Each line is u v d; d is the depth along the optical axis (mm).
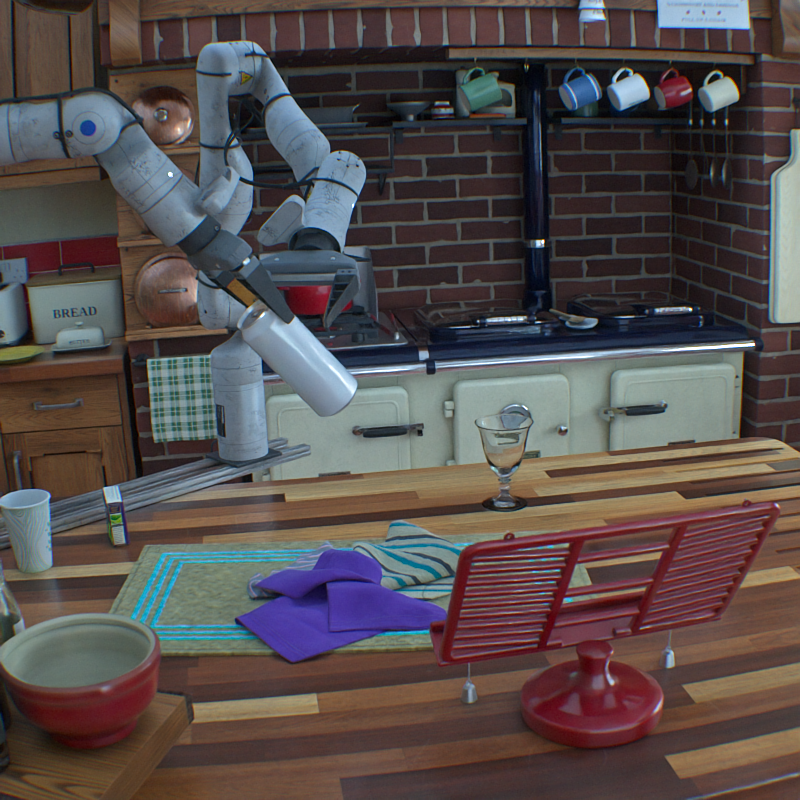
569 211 3508
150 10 2480
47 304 3142
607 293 3328
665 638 1191
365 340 2975
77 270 3339
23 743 874
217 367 1813
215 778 950
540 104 3275
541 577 935
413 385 2913
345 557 1382
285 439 1990
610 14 2674
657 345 2961
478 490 1728
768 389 3038
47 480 2985
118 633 953
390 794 921
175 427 2914
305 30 2572
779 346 3006
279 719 1057
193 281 2820
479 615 962
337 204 1430
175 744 1009
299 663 1176
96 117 1052
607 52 2739
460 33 2632
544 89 3275
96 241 3367
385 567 1390
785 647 1141
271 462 1891
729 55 2791
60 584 1401
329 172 1465
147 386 2932
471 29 2636
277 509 1676
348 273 1326
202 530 1595
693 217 3394
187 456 3004
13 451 2934
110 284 3158
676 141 3450
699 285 3403
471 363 2786
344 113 3056
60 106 1047
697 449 1887
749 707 1023
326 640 1217
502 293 3547
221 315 1770
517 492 1711
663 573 975
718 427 3033
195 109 2734
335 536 1555
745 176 2974
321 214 1398
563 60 3292
